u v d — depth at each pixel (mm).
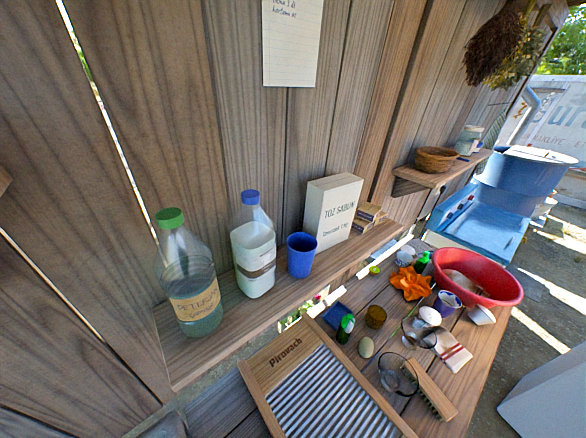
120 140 276
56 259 294
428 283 1082
